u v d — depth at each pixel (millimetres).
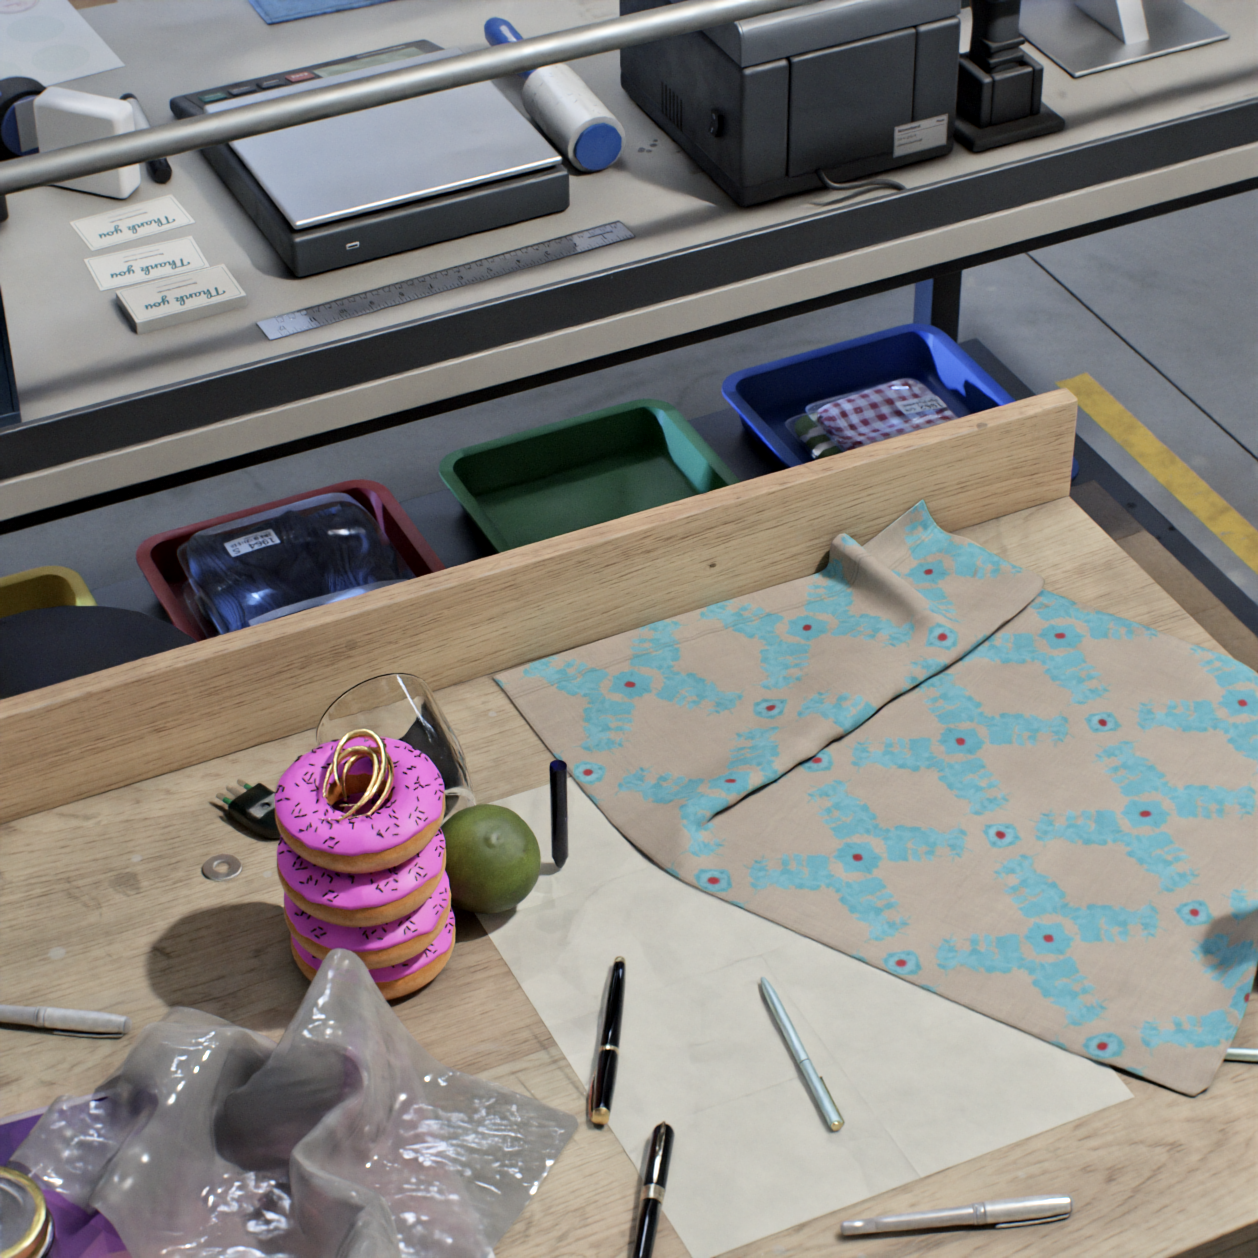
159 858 2075
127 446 2276
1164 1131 1874
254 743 2161
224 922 2026
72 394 2330
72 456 2258
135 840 2089
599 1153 1866
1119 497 3368
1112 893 2034
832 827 2087
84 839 2091
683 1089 1905
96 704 2080
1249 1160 1855
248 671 2122
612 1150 1867
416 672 2190
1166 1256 1800
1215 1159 1856
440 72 2159
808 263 2463
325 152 2509
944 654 2208
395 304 2421
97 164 2078
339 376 2323
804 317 4062
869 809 2101
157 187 2567
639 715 2182
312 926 1926
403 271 2460
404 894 1901
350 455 3830
